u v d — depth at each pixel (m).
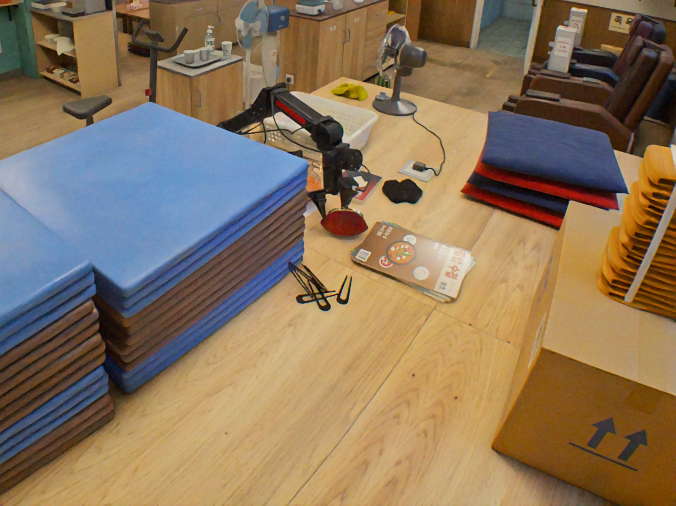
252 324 1.102
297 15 4.321
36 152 1.274
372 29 4.992
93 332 0.801
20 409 0.715
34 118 4.577
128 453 0.807
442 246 1.301
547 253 1.253
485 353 0.969
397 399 0.889
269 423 0.862
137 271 0.853
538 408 0.675
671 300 0.642
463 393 0.883
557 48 3.681
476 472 0.722
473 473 0.721
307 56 4.368
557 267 0.823
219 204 1.045
